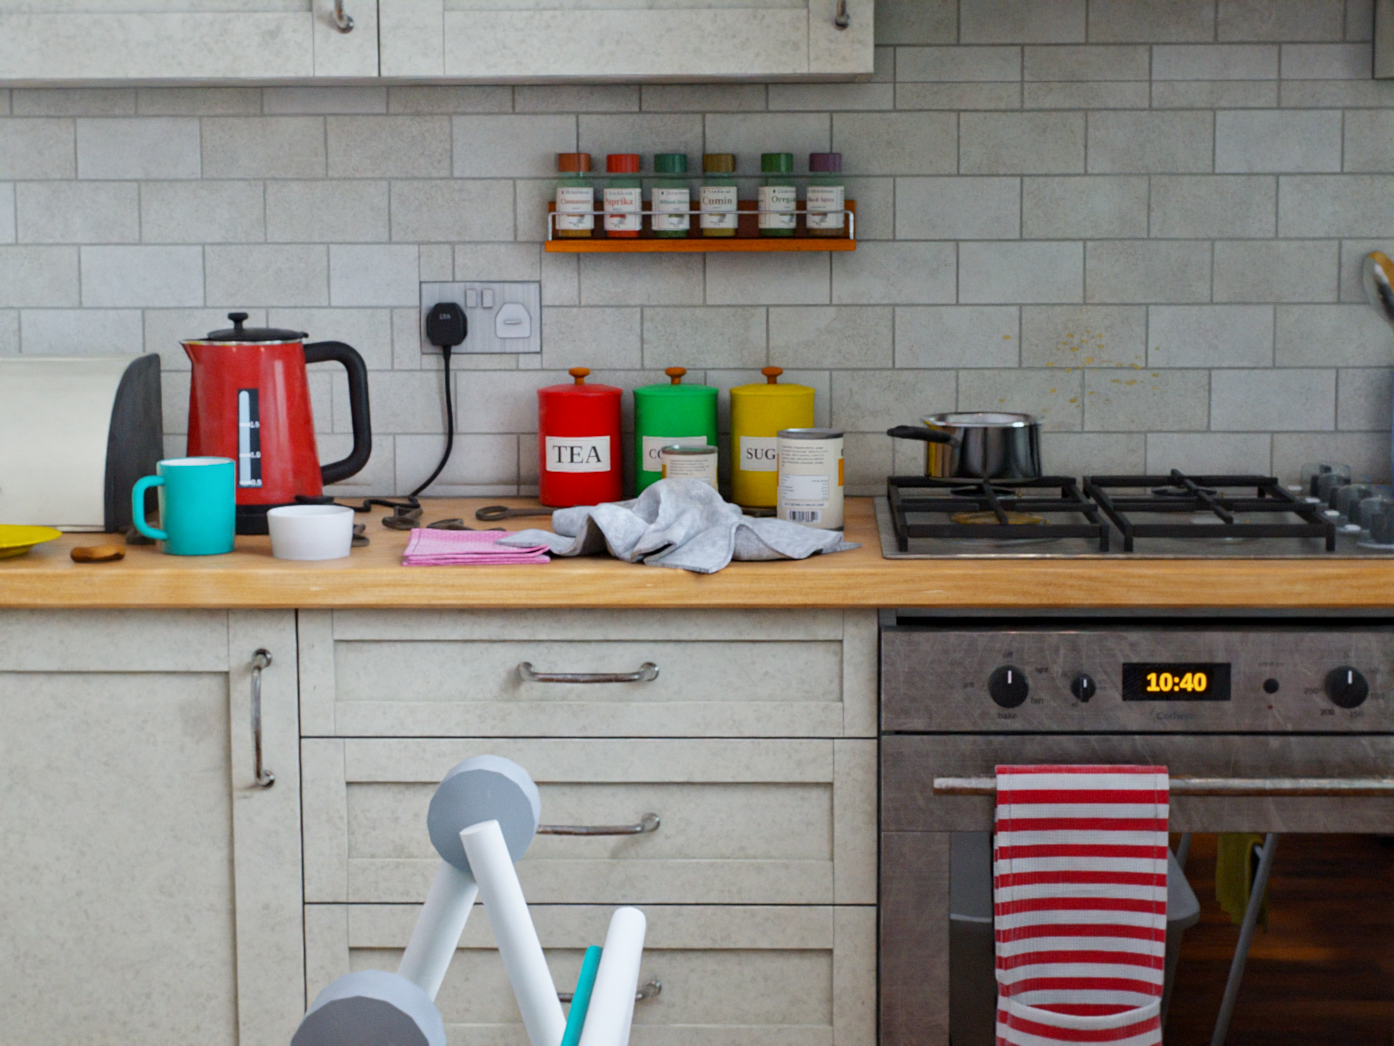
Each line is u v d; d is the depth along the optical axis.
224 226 3.477
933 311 3.459
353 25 3.116
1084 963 2.881
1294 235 3.431
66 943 3.013
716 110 3.438
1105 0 3.404
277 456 3.185
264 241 3.479
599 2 3.113
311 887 2.987
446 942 1.899
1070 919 2.873
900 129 3.433
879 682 2.958
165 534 3.011
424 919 1.899
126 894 3.003
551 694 2.959
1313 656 2.890
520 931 1.859
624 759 2.957
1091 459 3.475
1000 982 2.916
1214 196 3.429
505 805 1.875
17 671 2.977
